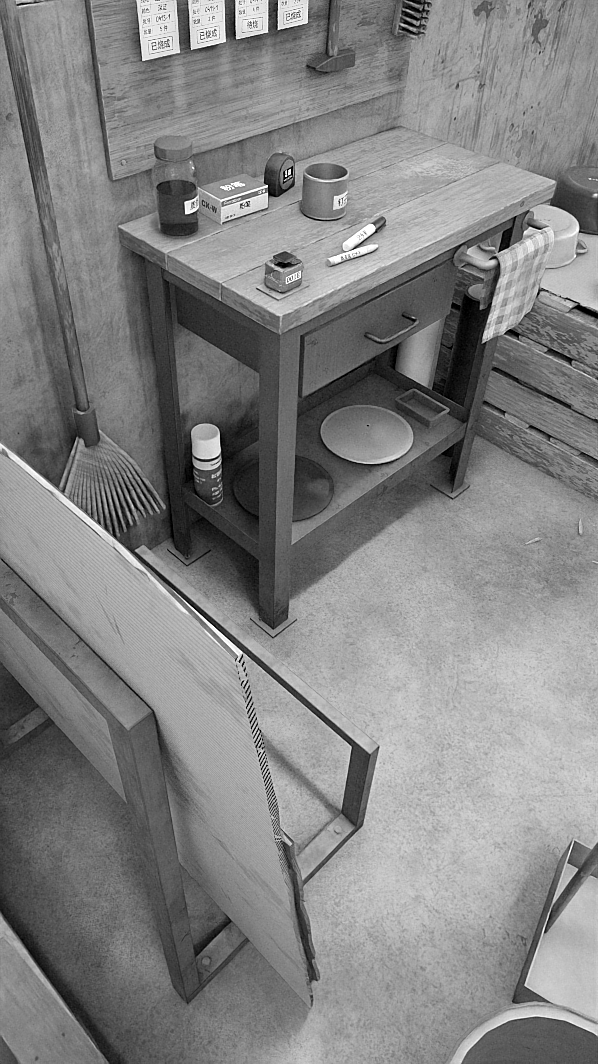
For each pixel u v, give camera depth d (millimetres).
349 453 1998
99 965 1365
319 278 1333
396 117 1854
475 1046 1028
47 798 1571
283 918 918
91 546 540
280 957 1177
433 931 1421
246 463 1979
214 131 1485
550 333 2072
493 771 1644
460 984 1363
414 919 1435
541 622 1924
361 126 1786
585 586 2010
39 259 1383
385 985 1358
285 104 1574
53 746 1650
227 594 1952
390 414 2116
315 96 1619
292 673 1437
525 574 2032
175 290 1577
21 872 1469
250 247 1403
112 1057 1272
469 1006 1340
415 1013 1330
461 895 1467
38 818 1542
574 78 2321
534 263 1662
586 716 1744
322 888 1467
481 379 1975
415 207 1543
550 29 2109
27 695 1733
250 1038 1297
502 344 2190
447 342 2338
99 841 1514
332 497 1890
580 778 1640
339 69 1589
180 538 1992
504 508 2202
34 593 825
